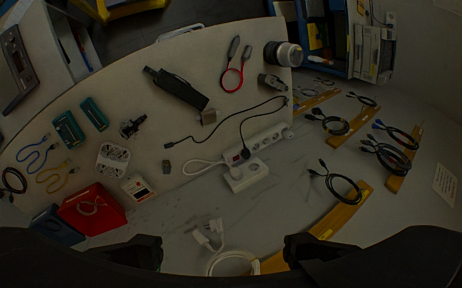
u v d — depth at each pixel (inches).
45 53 10.83
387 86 33.95
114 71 13.94
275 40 19.25
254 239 16.95
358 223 13.96
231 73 19.64
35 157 13.04
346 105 31.46
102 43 33.65
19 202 13.32
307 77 48.33
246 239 17.20
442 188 9.54
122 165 18.22
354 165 19.88
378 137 21.86
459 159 9.22
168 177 23.99
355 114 28.27
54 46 11.11
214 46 16.94
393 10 18.28
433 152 14.07
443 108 17.08
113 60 37.85
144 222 22.01
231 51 17.40
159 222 21.57
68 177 16.68
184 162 23.81
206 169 25.64
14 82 8.78
